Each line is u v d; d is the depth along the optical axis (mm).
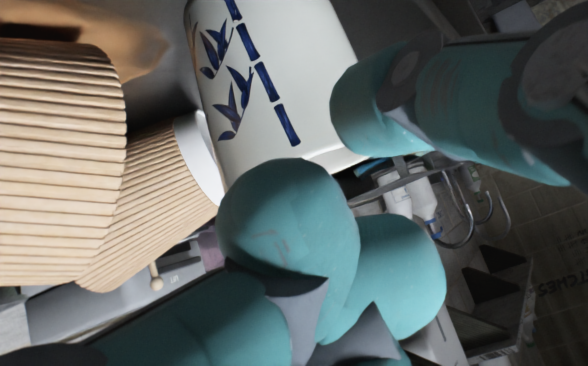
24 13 191
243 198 69
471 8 539
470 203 3439
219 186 330
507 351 1667
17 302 366
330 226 70
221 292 62
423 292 75
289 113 176
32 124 163
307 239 68
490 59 58
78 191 169
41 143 162
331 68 189
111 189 178
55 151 166
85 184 172
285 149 172
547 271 3348
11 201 156
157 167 316
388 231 79
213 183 327
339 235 71
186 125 334
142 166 315
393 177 1607
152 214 314
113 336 54
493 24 3664
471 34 630
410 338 1371
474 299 2416
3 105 159
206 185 325
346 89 90
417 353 1358
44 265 174
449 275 2251
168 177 317
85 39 224
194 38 201
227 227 69
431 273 77
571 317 3259
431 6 417
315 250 68
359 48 373
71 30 213
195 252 568
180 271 535
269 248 66
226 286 63
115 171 178
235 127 180
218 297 61
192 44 203
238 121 180
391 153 90
